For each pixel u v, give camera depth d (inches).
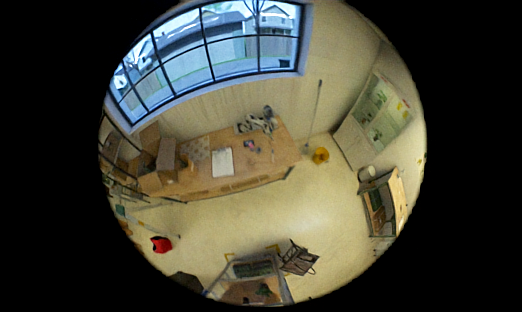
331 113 66.86
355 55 27.93
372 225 35.05
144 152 28.98
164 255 25.60
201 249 40.14
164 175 26.98
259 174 37.25
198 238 44.76
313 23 17.31
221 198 62.01
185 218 51.40
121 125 18.18
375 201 41.83
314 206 58.07
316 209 56.82
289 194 63.57
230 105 39.93
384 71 25.59
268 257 36.37
